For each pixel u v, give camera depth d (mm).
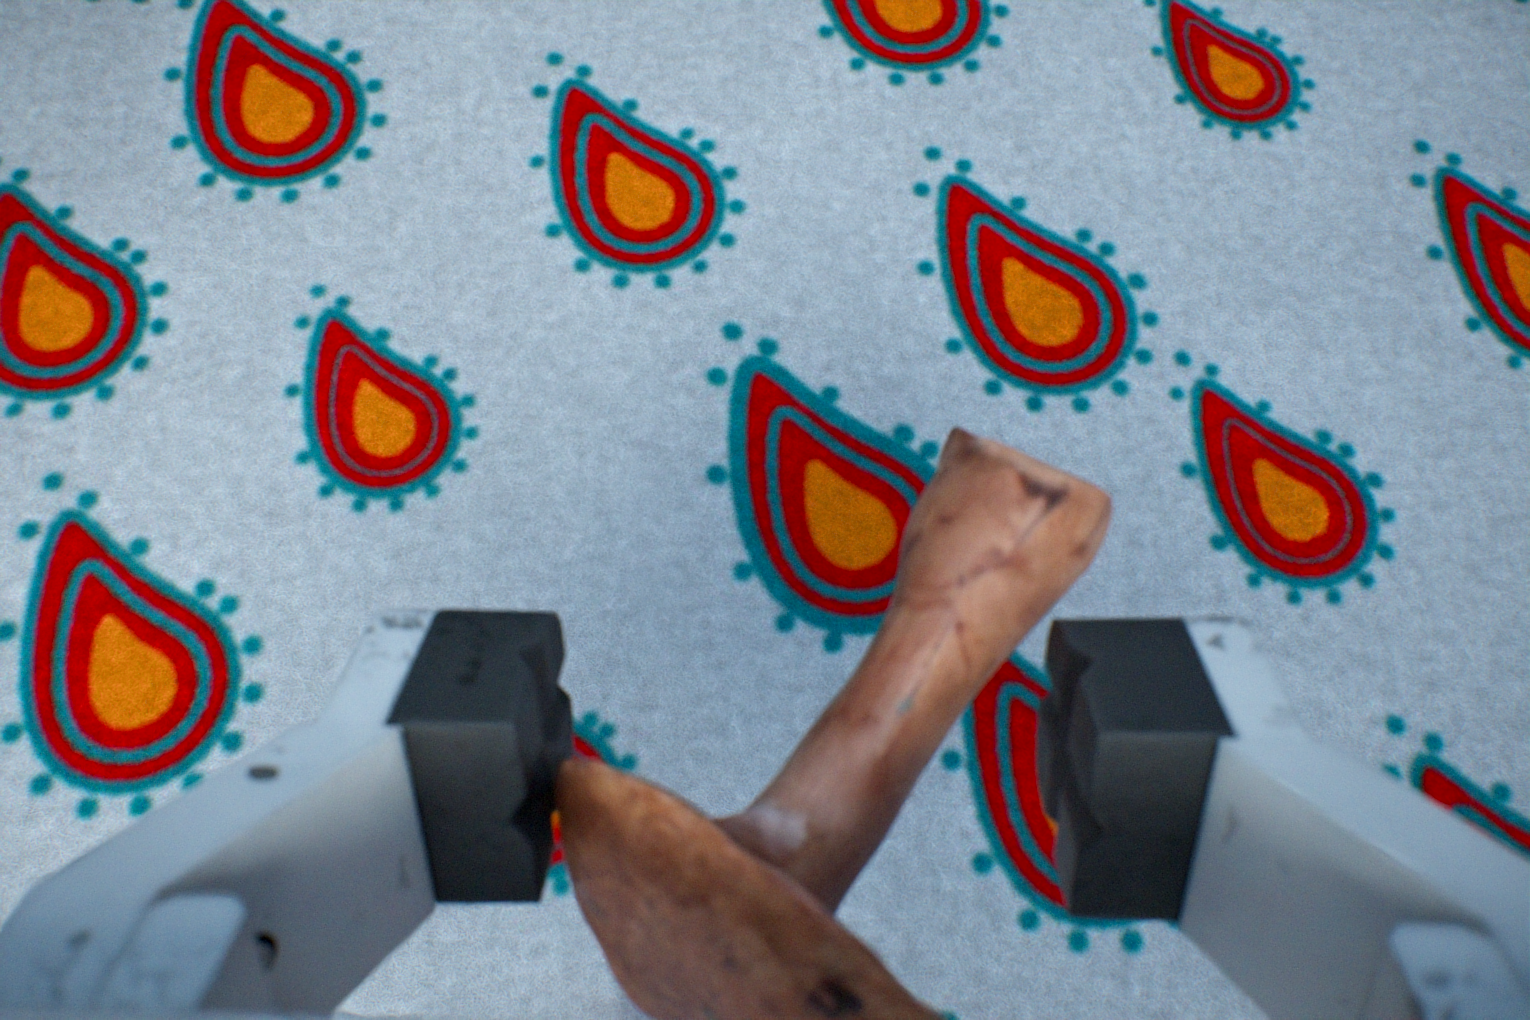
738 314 409
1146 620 97
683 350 403
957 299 414
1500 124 450
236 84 434
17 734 350
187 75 435
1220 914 88
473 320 404
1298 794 79
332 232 414
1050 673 101
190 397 390
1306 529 388
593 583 373
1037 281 418
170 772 348
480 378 396
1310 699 368
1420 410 405
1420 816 76
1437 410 406
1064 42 456
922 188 430
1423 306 420
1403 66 458
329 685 359
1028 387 403
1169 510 389
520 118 434
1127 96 448
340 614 366
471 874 95
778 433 393
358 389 393
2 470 379
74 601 365
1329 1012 81
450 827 92
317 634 364
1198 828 88
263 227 414
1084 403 402
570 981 332
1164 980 338
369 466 384
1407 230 431
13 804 343
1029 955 339
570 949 335
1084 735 89
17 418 385
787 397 398
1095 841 90
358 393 393
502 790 90
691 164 430
